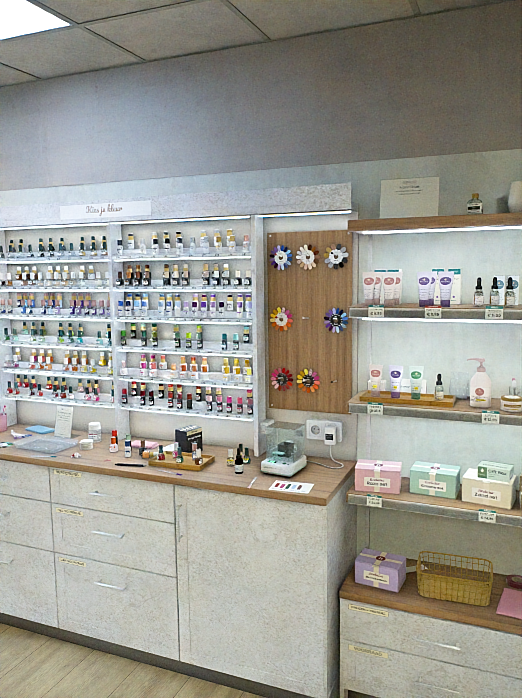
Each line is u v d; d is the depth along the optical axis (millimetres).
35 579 2782
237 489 2289
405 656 2226
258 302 2581
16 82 3017
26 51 2596
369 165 2415
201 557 2415
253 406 2695
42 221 2919
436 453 2452
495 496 2179
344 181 2461
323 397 2578
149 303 2867
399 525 2549
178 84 2688
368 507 2577
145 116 2771
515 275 2226
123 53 2636
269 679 2359
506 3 2157
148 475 2440
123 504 2533
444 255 2347
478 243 2294
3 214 3007
